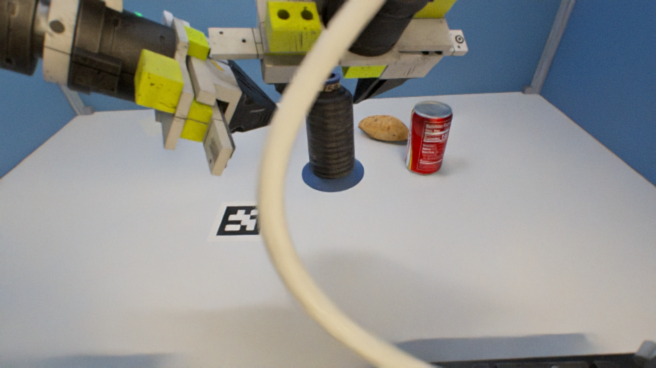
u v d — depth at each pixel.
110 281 0.439
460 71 0.808
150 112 0.831
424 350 0.355
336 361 0.349
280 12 0.190
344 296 0.409
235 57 0.221
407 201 0.540
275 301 0.407
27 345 0.375
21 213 0.551
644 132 0.561
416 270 0.435
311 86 0.059
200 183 0.597
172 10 0.702
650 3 0.540
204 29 0.728
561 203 0.523
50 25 0.174
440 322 0.378
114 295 0.422
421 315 0.386
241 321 0.388
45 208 0.558
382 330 0.374
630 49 0.579
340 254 0.460
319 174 0.348
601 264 0.432
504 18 0.734
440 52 0.252
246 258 0.460
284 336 0.372
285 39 0.193
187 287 0.427
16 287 0.436
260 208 0.060
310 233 0.493
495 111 0.770
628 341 0.355
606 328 0.366
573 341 0.357
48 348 0.371
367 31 0.197
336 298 0.407
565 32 0.733
